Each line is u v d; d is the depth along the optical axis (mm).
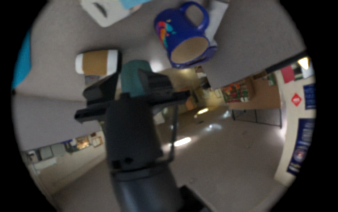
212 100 8960
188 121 7304
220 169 1245
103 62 125
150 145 55
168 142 4301
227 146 1897
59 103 163
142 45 183
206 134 3439
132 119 61
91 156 2846
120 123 56
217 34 171
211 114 6258
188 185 1198
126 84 214
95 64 117
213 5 69
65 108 191
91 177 1671
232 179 795
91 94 74
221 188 748
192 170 1664
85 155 2512
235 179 748
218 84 289
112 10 50
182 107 15191
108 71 145
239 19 76
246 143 1453
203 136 3389
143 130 60
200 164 1771
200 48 138
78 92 224
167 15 95
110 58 132
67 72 117
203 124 4922
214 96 8233
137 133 55
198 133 3958
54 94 129
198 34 85
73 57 99
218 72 260
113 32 110
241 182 594
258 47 75
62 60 80
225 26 126
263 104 1409
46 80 70
